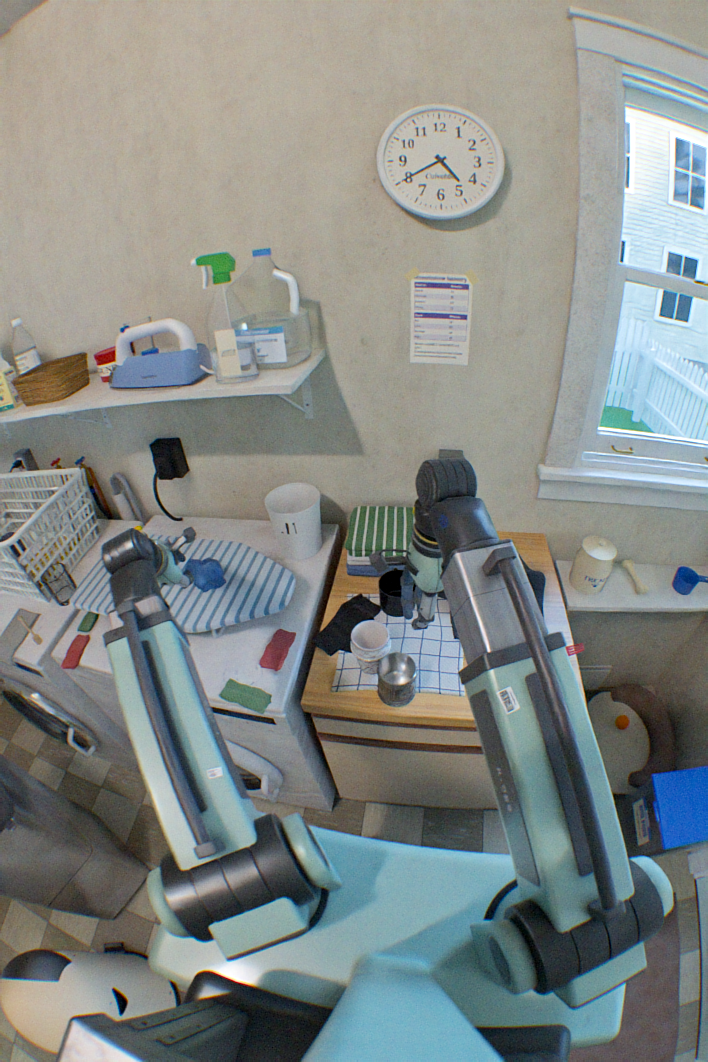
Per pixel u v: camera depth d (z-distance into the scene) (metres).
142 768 0.332
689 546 1.137
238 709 0.820
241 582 0.970
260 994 0.273
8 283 0.876
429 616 0.582
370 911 0.367
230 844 0.301
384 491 1.198
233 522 1.304
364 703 0.806
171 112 0.593
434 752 0.934
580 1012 0.220
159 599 0.458
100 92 0.530
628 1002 0.602
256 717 0.827
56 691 0.971
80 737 1.110
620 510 1.106
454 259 0.782
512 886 0.374
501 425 1.015
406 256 0.794
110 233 0.795
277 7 0.416
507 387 0.950
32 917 0.843
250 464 1.205
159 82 0.535
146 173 0.695
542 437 1.015
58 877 0.722
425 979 0.212
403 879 0.398
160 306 0.924
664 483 0.977
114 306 0.928
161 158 0.671
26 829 0.645
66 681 0.962
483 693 0.352
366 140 0.636
